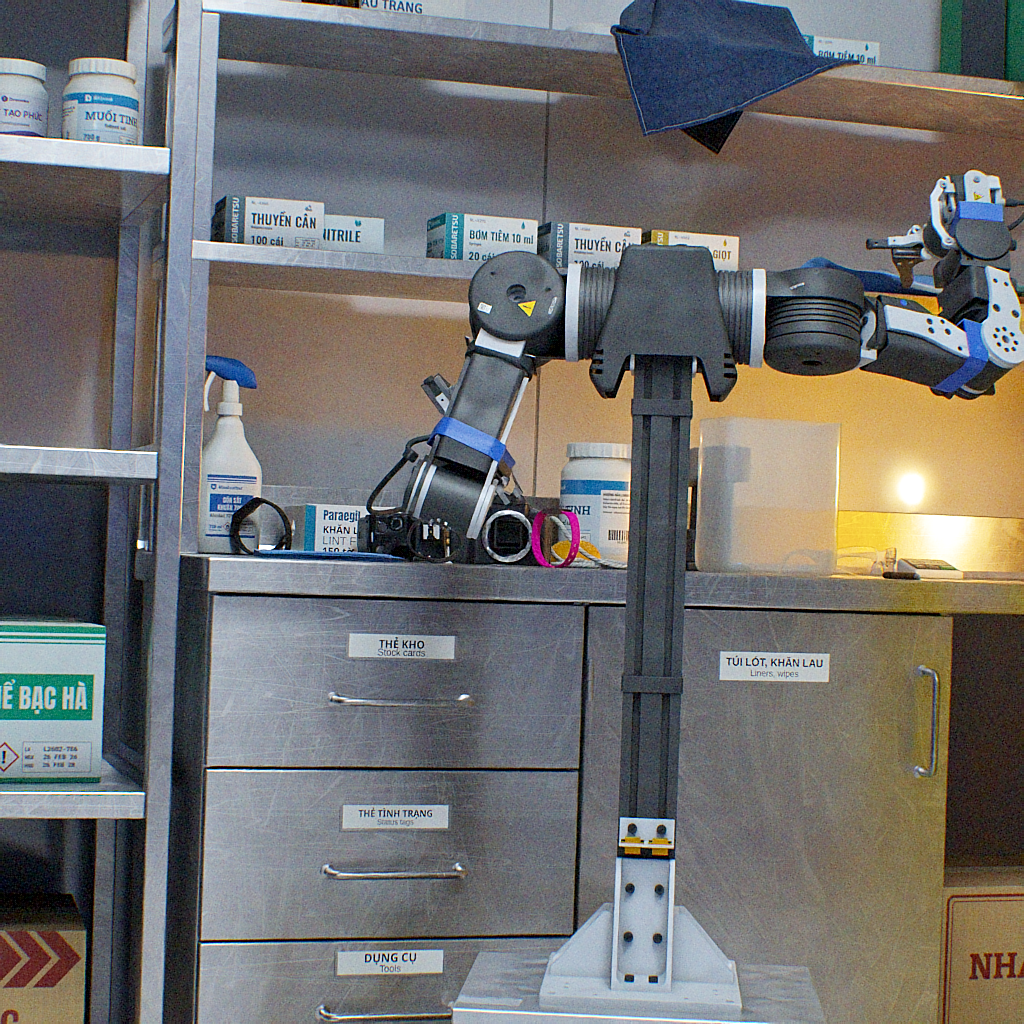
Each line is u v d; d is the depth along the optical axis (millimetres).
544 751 2707
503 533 2834
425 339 3318
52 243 3156
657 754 2311
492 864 2686
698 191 3450
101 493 3174
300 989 2615
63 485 3158
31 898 2996
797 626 2808
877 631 2841
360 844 2638
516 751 2696
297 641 2617
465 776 2677
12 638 2671
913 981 2853
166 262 2648
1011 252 3612
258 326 3243
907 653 2853
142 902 2633
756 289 2299
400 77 3309
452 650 2672
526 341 2311
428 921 2662
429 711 2664
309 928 2619
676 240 3082
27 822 3140
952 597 2839
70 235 3163
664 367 2319
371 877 2602
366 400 3291
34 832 3143
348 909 2633
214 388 3223
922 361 2363
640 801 2312
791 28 3222
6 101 2757
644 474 2327
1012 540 3524
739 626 2784
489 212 3349
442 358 3326
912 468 3556
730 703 2780
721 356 2290
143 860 2636
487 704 2686
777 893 2797
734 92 3068
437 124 3325
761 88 3079
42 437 3150
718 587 2744
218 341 3226
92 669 2710
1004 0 3263
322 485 3270
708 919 2769
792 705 2805
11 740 2670
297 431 3259
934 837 2863
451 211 3331
